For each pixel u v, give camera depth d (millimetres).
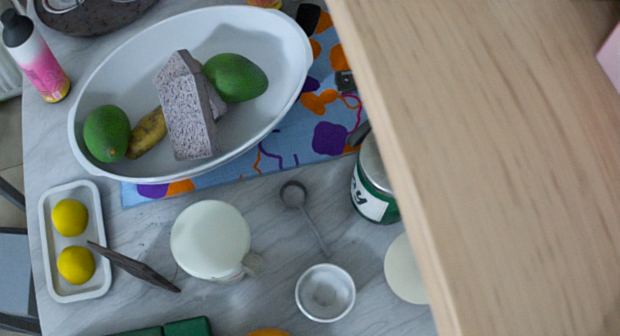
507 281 132
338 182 750
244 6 781
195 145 709
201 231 579
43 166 758
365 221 729
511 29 162
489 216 138
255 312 683
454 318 129
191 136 710
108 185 747
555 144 147
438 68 156
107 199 739
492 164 144
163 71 734
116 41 842
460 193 141
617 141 147
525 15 165
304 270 704
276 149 767
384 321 678
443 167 144
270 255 712
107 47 838
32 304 1329
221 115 714
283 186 731
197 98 686
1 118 1802
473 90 153
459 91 153
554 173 143
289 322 678
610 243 135
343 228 726
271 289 694
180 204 737
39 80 728
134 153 727
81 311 677
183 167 745
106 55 832
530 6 166
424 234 138
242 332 672
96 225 717
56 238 712
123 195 740
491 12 164
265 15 783
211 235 577
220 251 571
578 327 126
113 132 678
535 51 159
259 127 768
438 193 141
